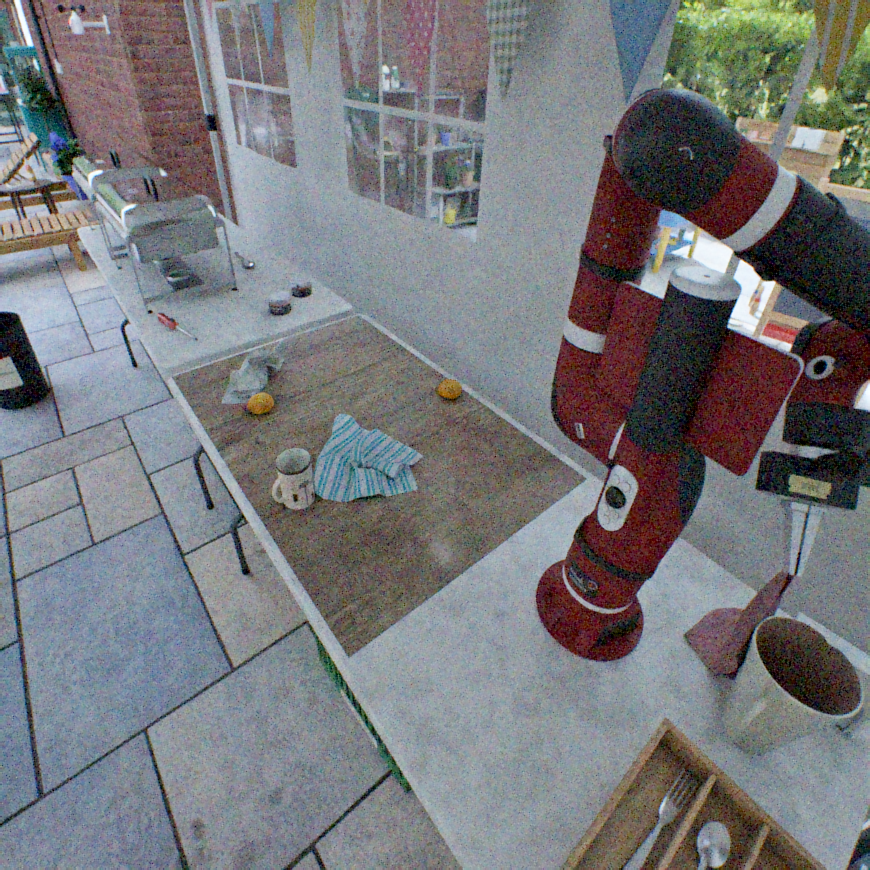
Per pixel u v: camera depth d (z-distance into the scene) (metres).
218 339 1.694
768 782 0.711
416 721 0.766
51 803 1.287
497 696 0.800
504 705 0.789
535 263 1.387
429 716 0.773
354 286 2.307
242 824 1.271
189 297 1.956
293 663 1.611
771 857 0.636
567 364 0.830
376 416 1.376
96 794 1.308
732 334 0.572
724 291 0.531
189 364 1.590
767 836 0.640
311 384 1.490
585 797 0.693
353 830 1.270
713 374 0.602
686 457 0.721
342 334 1.743
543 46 1.142
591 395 0.811
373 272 2.102
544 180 1.268
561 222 1.270
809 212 0.500
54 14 5.008
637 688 0.815
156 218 1.719
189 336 1.664
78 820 1.261
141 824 1.262
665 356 0.594
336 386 1.486
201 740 1.421
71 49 4.850
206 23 2.615
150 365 3.005
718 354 0.590
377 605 0.921
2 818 1.253
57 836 1.233
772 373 0.545
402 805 1.317
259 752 1.403
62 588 1.791
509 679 0.822
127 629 1.678
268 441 1.278
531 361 1.539
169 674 1.565
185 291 1.886
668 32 0.943
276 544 1.023
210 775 1.354
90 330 3.336
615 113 1.068
